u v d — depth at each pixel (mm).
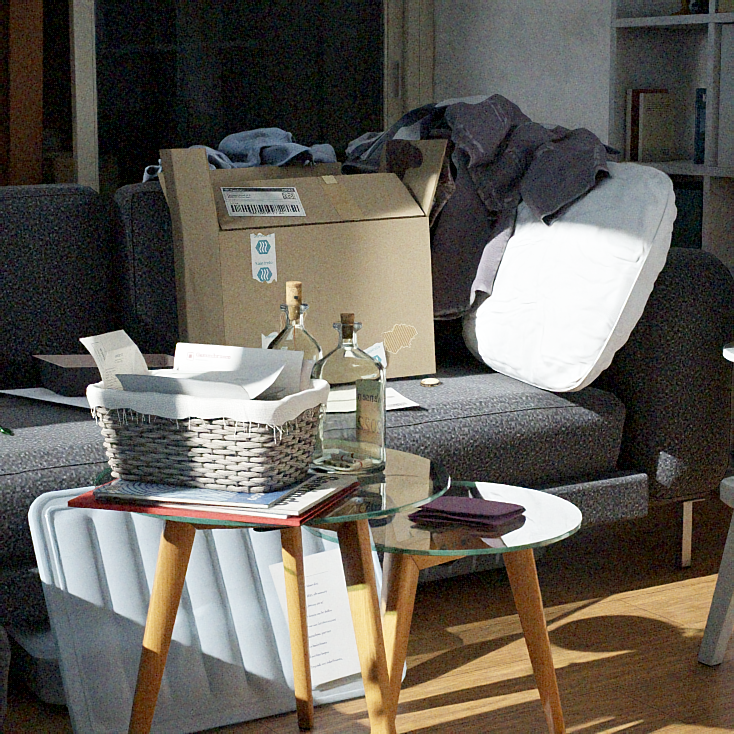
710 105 4130
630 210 3157
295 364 2316
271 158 3734
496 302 3347
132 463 2252
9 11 4660
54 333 3479
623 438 3415
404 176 3468
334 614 2832
